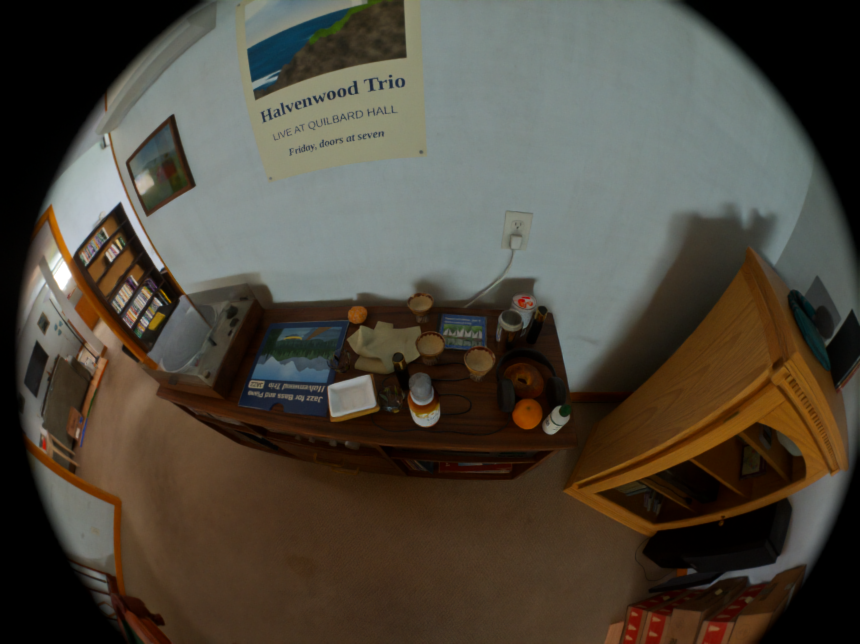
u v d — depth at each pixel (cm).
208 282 78.0
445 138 44.3
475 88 34.1
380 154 47.2
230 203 52.7
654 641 36.1
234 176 46.0
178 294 167.7
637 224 53.9
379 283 80.8
